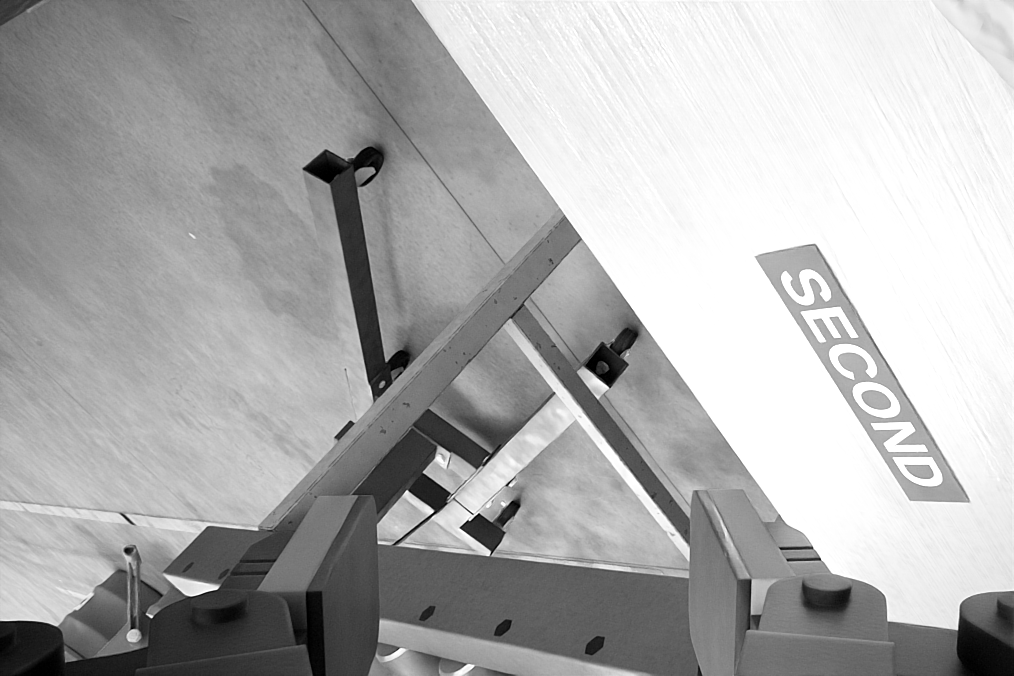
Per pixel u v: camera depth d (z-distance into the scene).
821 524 0.391
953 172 0.253
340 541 0.128
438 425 2.275
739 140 0.282
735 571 0.121
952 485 0.335
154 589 6.329
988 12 0.210
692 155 0.295
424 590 0.859
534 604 0.756
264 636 0.100
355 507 0.140
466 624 0.785
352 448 1.212
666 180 0.307
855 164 0.267
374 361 2.197
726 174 0.293
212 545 1.204
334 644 0.120
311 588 0.114
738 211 0.300
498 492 2.260
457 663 0.836
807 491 0.381
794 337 0.326
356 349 2.135
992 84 0.232
